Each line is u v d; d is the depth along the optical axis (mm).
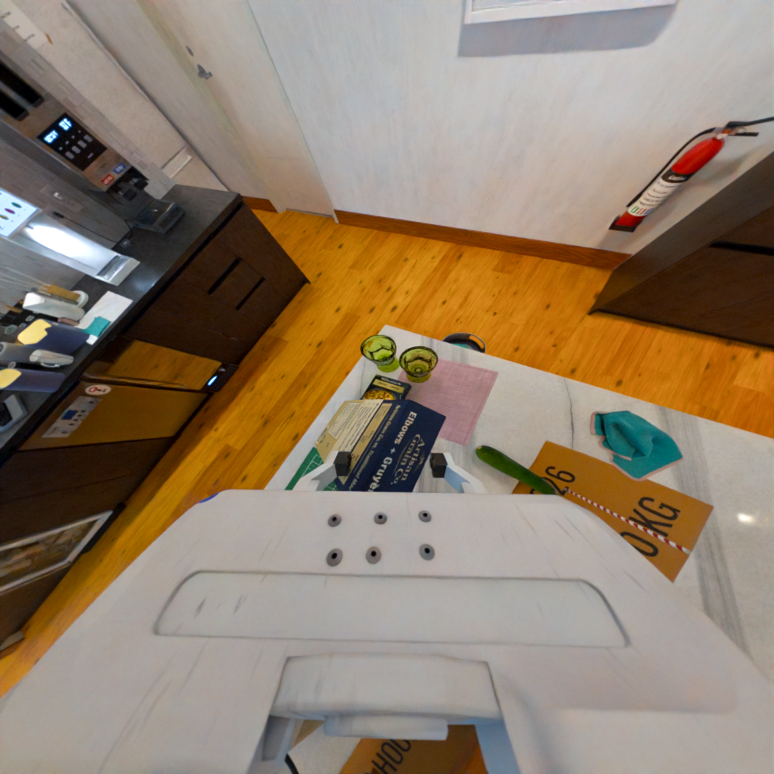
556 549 75
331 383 1750
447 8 852
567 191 1261
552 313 1589
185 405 1691
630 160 1052
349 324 1871
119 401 1314
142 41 1351
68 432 1177
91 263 1154
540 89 952
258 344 1986
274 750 50
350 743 383
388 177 1582
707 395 1294
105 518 1643
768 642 331
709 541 372
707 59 757
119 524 1743
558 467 437
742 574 355
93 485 1457
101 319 1119
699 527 378
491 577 67
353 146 1470
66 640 52
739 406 1253
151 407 1488
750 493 379
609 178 1141
